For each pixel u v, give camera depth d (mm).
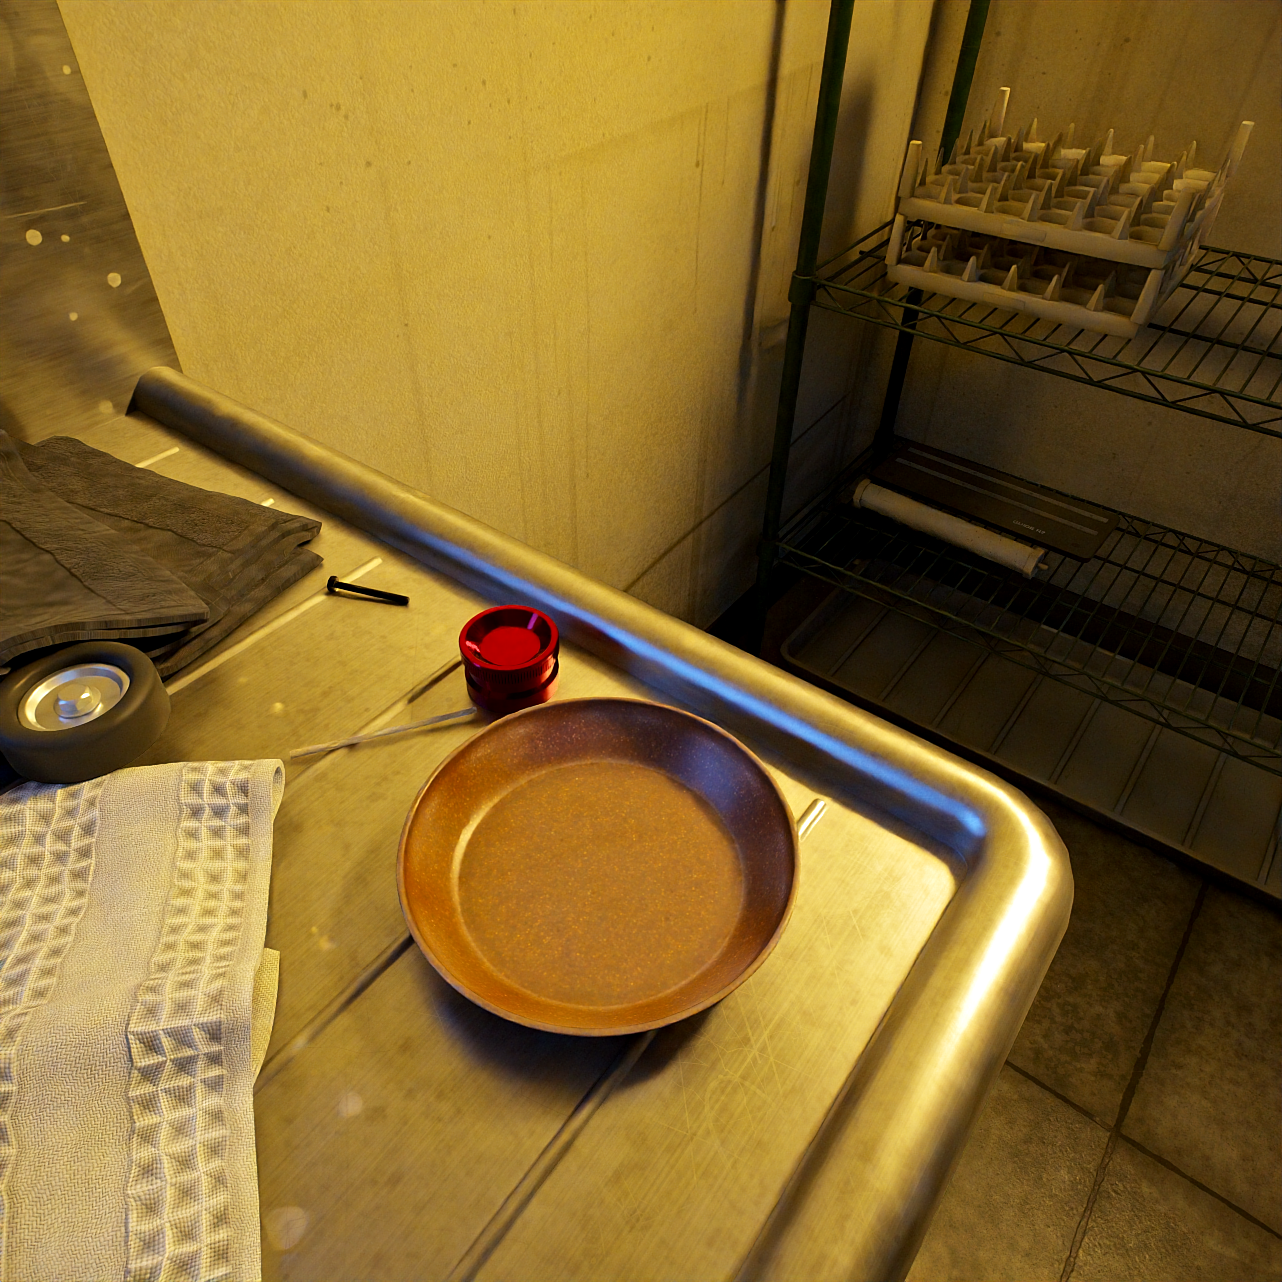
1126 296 1193
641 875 370
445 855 371
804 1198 278
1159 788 1559
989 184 1220
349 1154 300
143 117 614
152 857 358
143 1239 273
